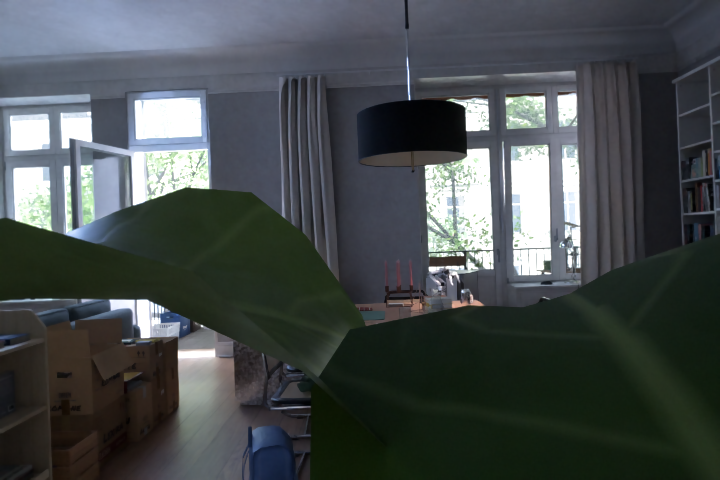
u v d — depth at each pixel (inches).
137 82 240.68
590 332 4.76
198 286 3.47
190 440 138.66
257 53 234.56
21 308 235.45
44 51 225.36
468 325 5.46
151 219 9.01
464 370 4.60
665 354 4.09
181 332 293.68
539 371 4.38
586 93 229.53
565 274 251.49
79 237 8.47
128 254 3.19
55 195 255.05
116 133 240.84
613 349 4.41
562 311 5.35
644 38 231.99
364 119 130.42
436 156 148.38
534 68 236.14
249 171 239.23
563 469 3.55
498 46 233.89
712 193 190.43
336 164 238.24
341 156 238.20
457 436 4.00
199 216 9.14
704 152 192.15
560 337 4.79
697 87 206.55
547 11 204.93
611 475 3.41
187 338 289.36
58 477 107.72
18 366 102.29
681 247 5.53
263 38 220.69
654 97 234.75
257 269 8.43
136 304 236.69
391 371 4.80
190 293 3.73
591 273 226.76
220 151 239.60
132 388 141.80
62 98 246.38
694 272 4.69
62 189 254.97
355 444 4.35
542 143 248.07
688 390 3.71
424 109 123.56
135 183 238.84
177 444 136.24
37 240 3.26
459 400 4.32
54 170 255.10
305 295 8.57
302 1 187.89
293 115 231.90
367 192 237.84
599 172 228.26
